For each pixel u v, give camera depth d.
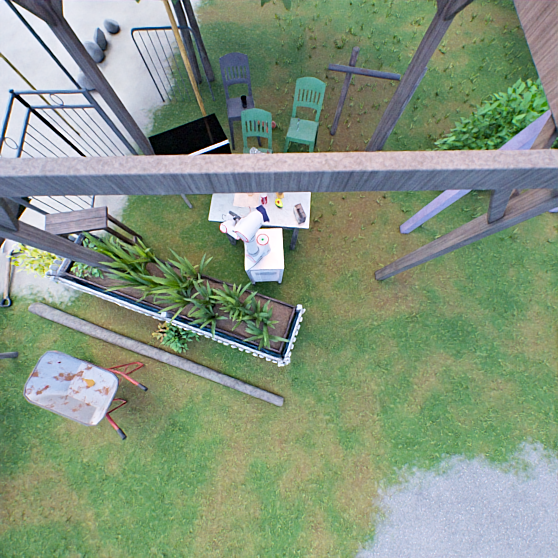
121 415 2.307
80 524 2.110
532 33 1.023
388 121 2.343
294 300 2.553
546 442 2.240
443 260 2.648
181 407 2.321
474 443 2.241
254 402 2.328
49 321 2.513
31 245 1.371
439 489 2.159
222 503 2.141
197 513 2.125
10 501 2.151
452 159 0.771
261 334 2.001
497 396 2.332
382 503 2.136
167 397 2.342
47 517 2.123
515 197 1.097
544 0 0.976
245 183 0.822
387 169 0.764
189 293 2.031
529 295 2.555
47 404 1.883
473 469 2.193
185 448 2.241
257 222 1.316
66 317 2.419
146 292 1.975
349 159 0.773
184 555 2.057
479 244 2.688
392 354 2.424
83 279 2.140
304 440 2.252
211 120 2.150
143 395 2.347
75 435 2.269
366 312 2.521
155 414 2.308
